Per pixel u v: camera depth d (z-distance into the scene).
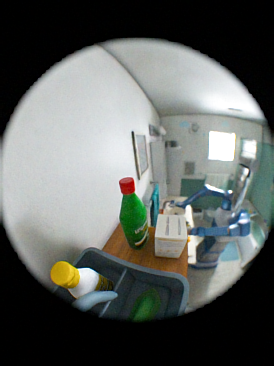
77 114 0.179
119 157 0.384
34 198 0.108
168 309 0.077
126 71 0.359
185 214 1.274
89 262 0.172
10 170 0.065
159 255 0.223
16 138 0.067
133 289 0.146
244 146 1.109
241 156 0.526
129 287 0.138
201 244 1.082
